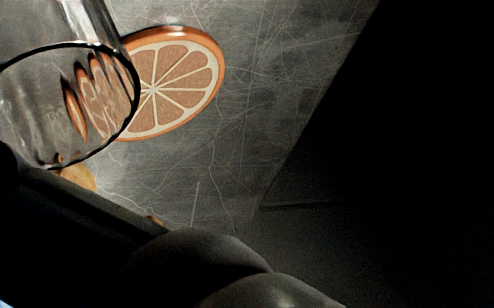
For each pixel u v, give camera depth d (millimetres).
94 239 101
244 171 614
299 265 816
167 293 94
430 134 1014
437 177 969
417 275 862
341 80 1018
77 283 99
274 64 548
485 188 987
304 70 562
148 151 564
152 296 95
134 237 100
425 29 1155
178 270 95
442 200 947
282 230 837
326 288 810
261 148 603
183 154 578
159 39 488
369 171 935
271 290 91
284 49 542
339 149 940
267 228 831
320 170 908
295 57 551
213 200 625
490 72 1084
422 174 963
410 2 1185
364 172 931
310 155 917
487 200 975
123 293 96
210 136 575
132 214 103
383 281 841
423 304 840
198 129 566
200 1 490
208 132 572
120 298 95
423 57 1110
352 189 907
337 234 859
